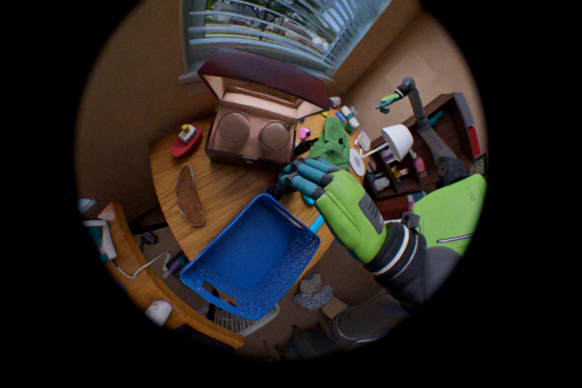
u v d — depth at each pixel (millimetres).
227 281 141
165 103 196
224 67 121
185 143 244
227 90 245
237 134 220
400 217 719
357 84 1008
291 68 174
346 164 468
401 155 291
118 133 98
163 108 201
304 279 701
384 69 651
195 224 188
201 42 145
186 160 257
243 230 238
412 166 755
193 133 251
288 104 299
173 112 242
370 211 69
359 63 628
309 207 346
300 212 327
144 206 402
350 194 81
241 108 262
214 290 277
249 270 185
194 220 193
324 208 78
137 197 298
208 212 228
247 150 288
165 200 183
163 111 208
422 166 551
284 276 158
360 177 545
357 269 892
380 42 390
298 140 463
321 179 102
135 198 285
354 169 520
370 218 64
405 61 408
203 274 113
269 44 279
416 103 231
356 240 57
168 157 232
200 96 279
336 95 1113
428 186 575
